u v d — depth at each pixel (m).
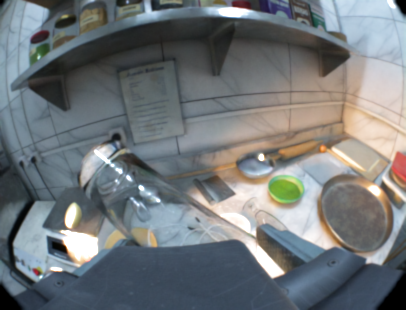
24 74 0.213
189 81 0.602
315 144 0.721
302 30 0.329
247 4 0.400
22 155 0.519
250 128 0.740
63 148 0.577
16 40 0.239
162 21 0.282
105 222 0.404
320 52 0.619
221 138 0.732
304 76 0.677
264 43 0.578
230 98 0.662
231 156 0.731
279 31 0.393
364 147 0.600
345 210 0.359
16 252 0.205
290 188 0.516
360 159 0.523
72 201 0.439
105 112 0.580
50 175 0.620
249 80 0.642
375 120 0.537
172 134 0.654
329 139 0.831
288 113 0.749
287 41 0.542
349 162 0.550
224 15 0.292
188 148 0.720
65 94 0.495
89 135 0.600
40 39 0.264
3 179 0.345
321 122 0.827
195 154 0.705
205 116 0.661
